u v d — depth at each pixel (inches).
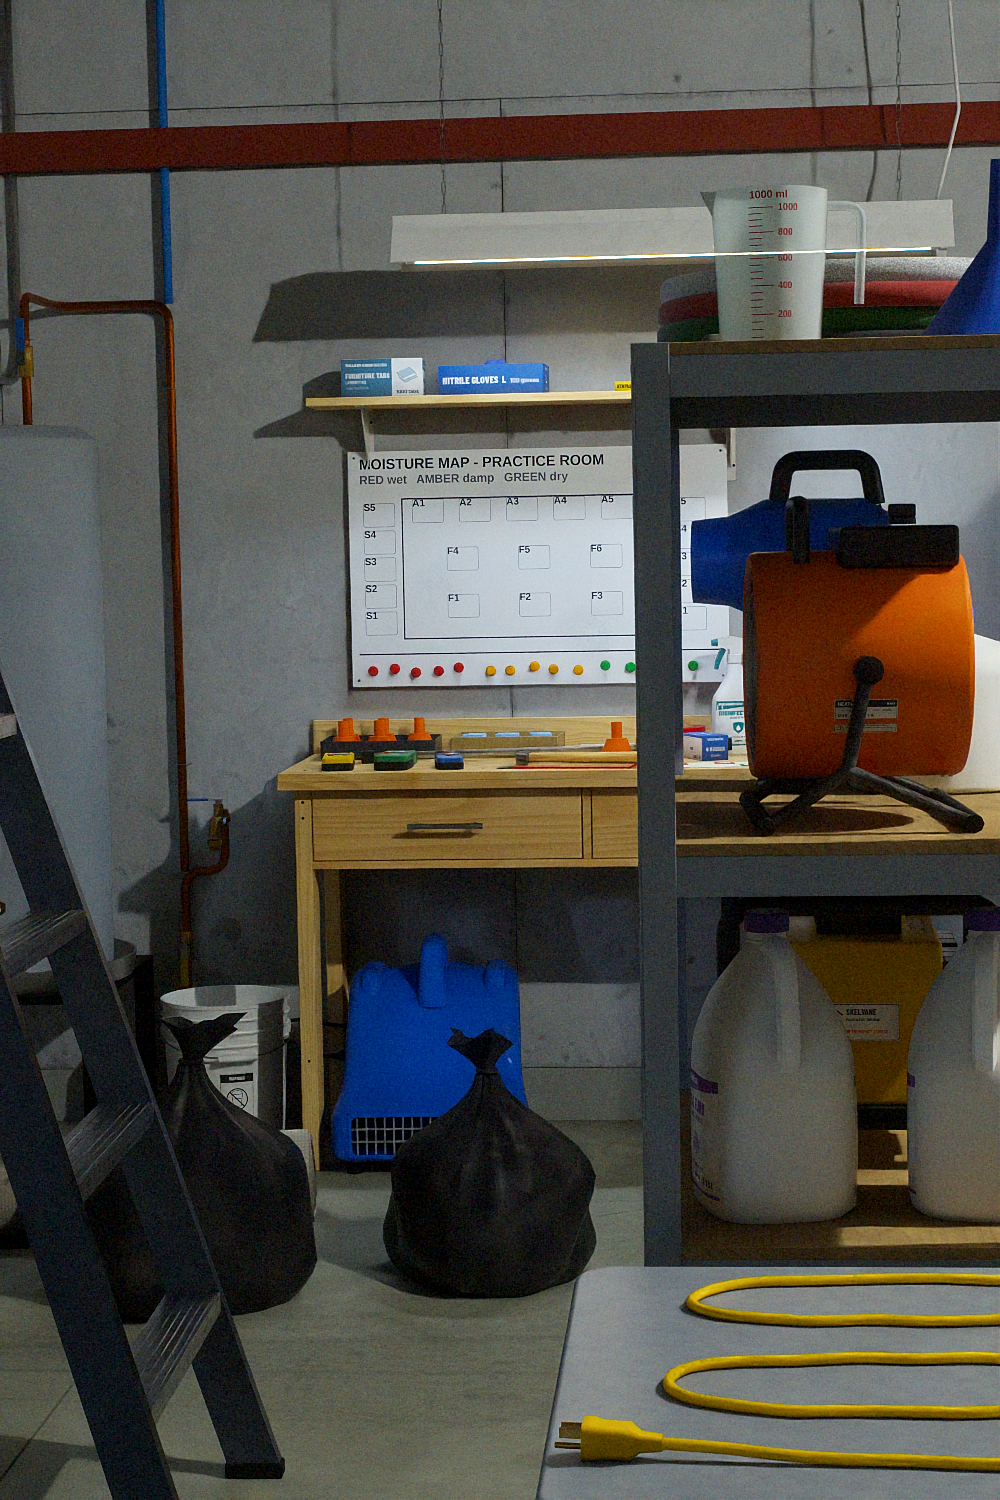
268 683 251.52
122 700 252.77
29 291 250.25
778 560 101.01
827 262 103.85
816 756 100.37
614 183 245.08
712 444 245.46
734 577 114.60
